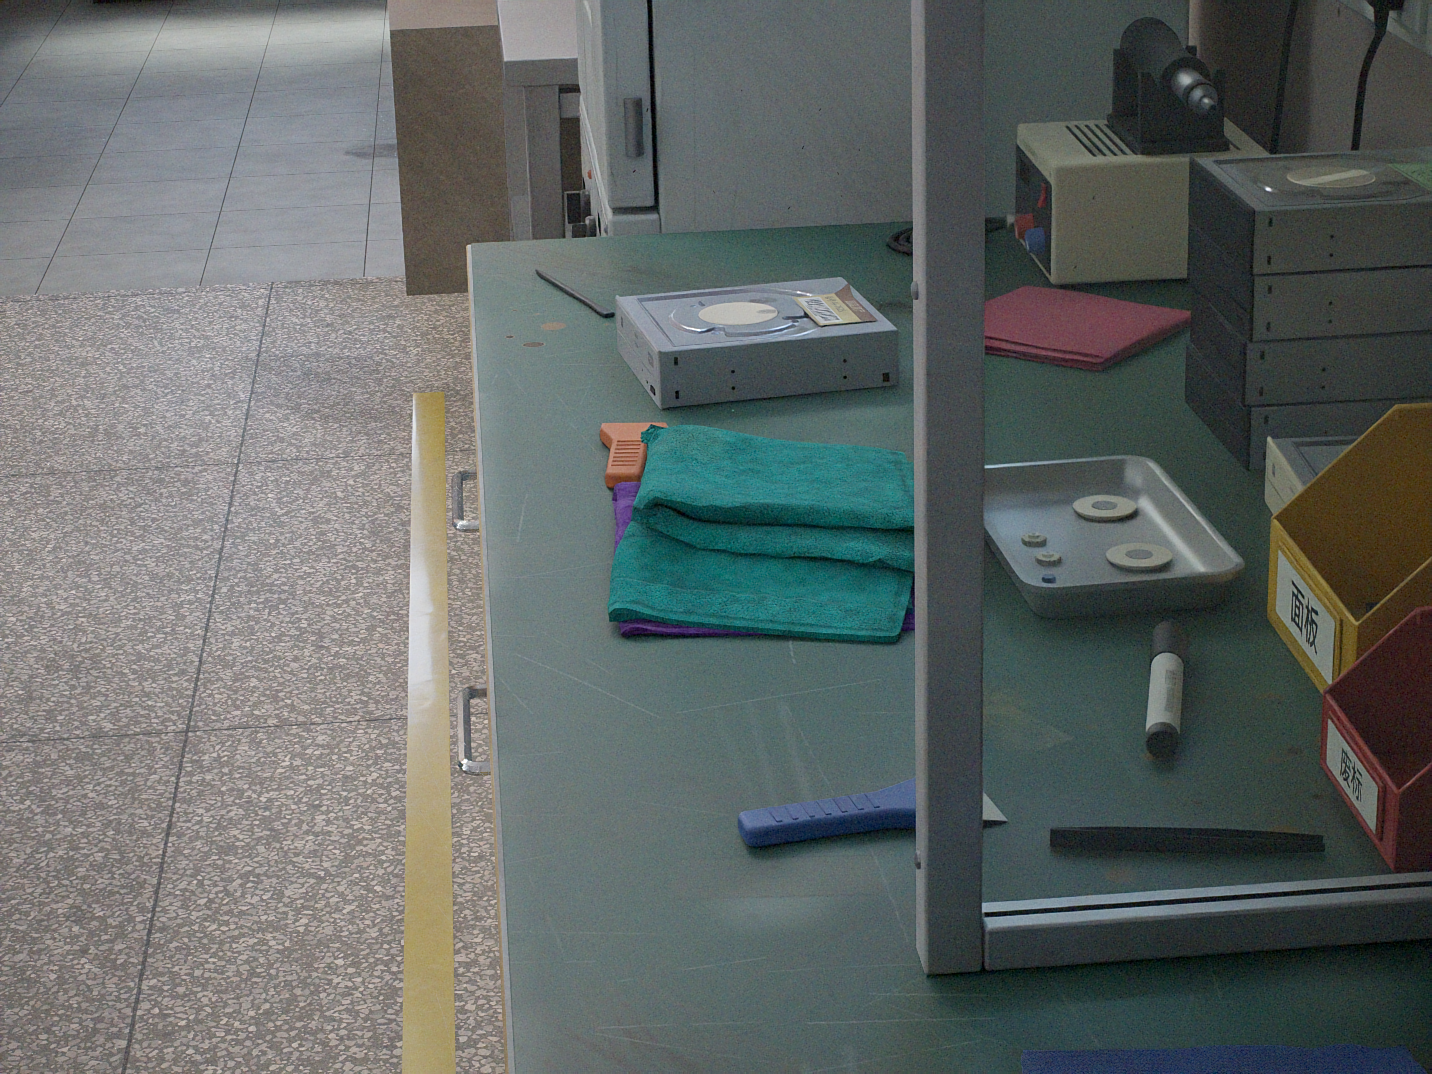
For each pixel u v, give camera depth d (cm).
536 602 168.1
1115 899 127.2
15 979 294.1
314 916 305.2
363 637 377.1
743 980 125.9
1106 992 124.0
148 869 316.4
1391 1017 121.3
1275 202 183.3
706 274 233.7
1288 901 126.5
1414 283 183.1
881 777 144.7
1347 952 126.6
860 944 128.7
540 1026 122.7
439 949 297.4
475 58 516.6
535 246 243.5
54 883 313.9
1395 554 161.6
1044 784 143.4
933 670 120.7
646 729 151.0
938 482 118.0
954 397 116.8
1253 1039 120.0
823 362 202.8
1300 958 126.3
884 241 241.8
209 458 446.8
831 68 255.4
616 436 192.4
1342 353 183.9
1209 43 298.4
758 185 258.4
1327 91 258.4
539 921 131.5
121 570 402.5
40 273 552.7
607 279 233.1
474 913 304.8
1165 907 126.3
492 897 308.1
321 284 539.2
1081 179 223.0
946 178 113.7
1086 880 133.7
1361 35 247.5
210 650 374.4
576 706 154.0
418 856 317.3
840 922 130.6
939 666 120.7
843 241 242.1
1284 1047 117.7
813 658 159.2
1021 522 177.0
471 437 452.6
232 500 428.4
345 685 362.5
